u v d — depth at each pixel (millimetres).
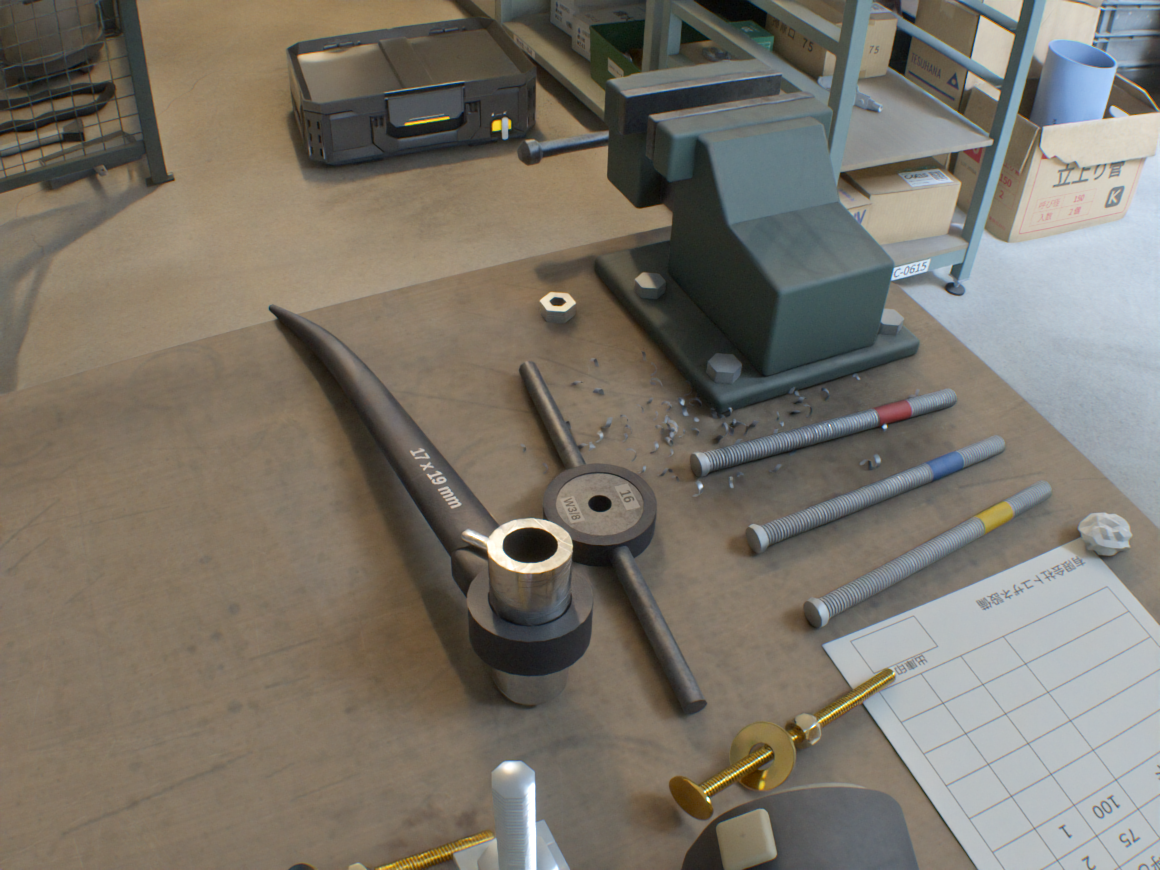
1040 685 401
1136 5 2789
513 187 2357
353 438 500
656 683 403
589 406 522
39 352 1881
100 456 484
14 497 461
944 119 1905
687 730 387
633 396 529
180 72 2868
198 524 455
